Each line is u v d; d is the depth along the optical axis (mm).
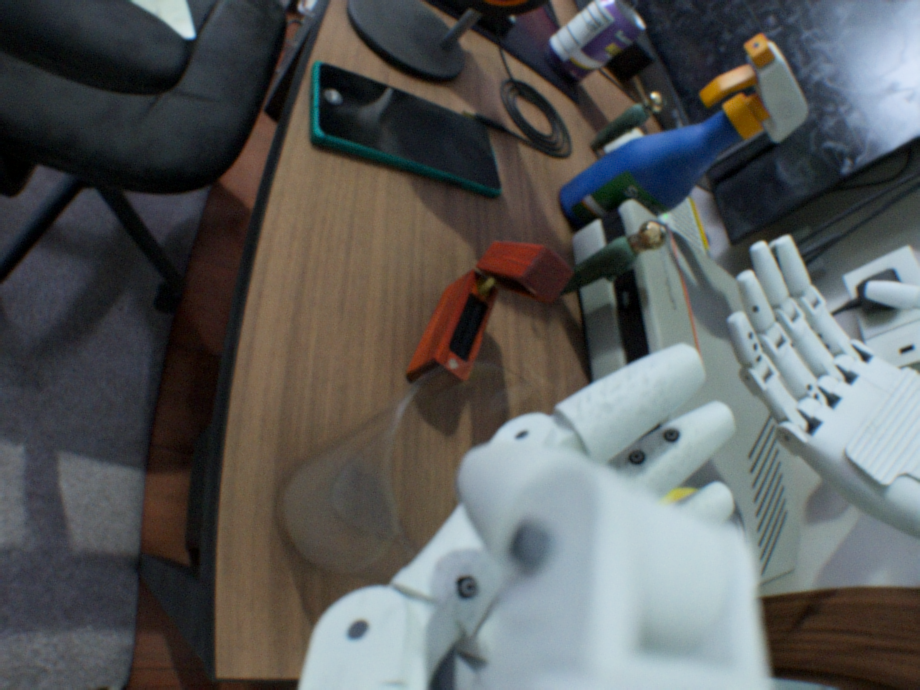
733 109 327
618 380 93
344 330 258
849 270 489
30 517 587
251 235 261
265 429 214
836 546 427
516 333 339
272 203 256
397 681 51
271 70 628
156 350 819
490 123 406
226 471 196
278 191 261
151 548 697
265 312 234
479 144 378
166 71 290
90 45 251
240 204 1037
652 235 306
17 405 626
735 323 222
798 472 491
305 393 232
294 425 223
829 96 462
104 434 709
